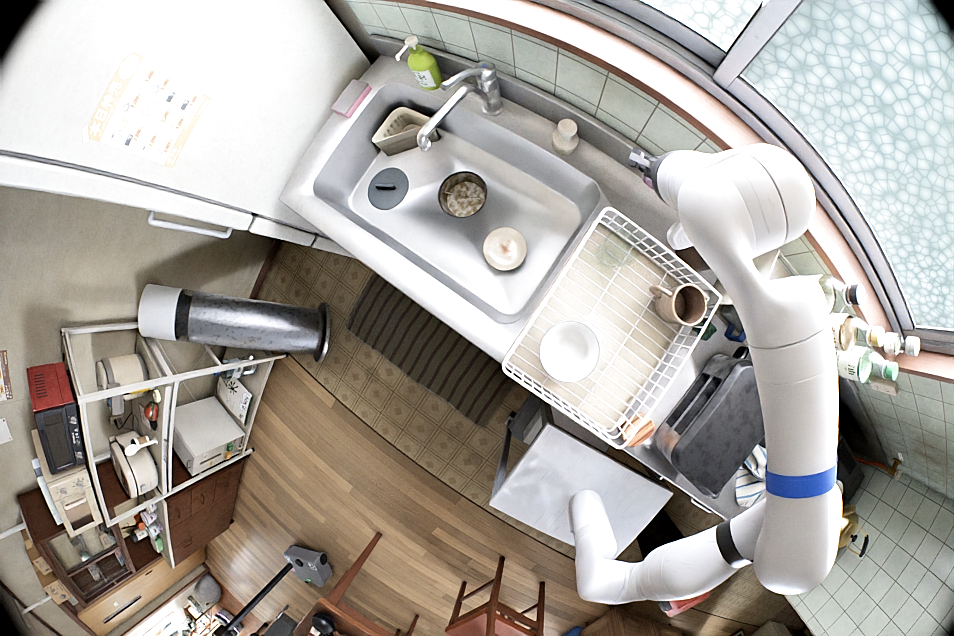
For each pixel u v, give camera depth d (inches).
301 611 77.54
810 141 9.56
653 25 11.62
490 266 33.42
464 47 20.30
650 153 20.57
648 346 24.78
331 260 62.36
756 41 7.03
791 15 4.18
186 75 11.46
